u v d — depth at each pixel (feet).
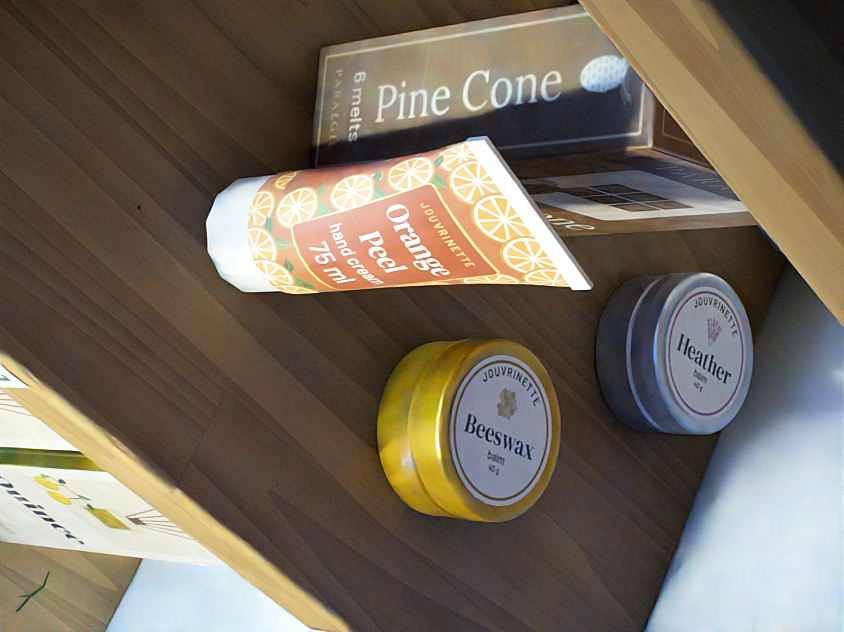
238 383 1.988
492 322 2.261
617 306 2.388
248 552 1.998
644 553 2.453
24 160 1.810
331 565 2.074
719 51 0.951
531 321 2.309
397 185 1.767
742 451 2.536
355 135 2.011
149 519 2.583
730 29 0.936
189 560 2.667
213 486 1.962
